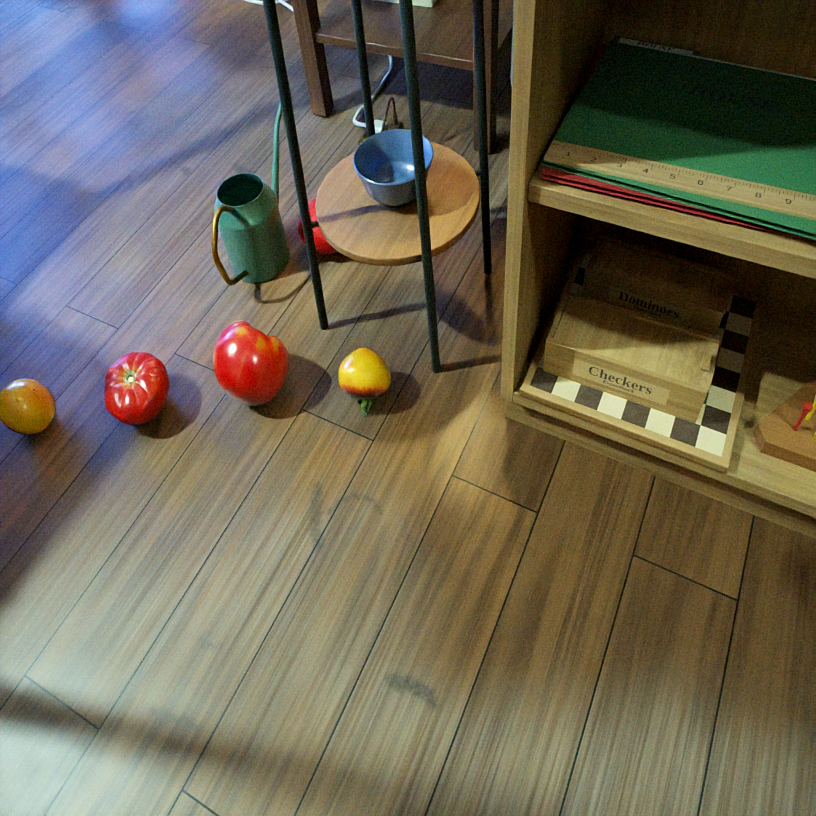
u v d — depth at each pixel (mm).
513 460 912
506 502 878
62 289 1184
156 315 1128
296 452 950
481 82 876
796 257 576
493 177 1257
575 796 685
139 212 1289
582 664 757
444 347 1035
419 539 859
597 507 863
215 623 820
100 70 1612
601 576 812
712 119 665
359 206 948
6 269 1228
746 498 826
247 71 1551
